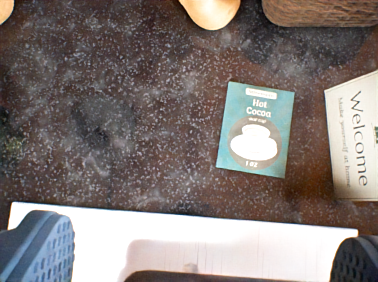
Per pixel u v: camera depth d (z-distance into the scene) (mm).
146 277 50
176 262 473
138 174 500
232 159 500
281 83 529
